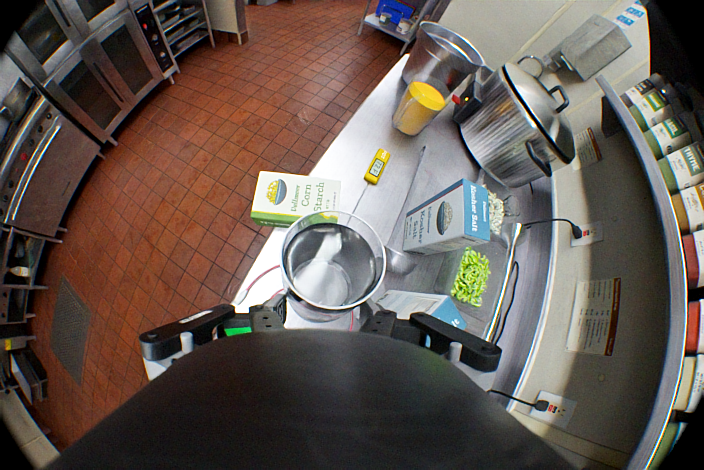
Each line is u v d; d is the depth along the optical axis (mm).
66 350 621
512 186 550
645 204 184
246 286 380
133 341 907
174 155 1230
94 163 1015
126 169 1108
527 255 565
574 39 336
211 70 1435
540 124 329
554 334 358
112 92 746
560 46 471
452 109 620
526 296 497
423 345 102
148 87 1045
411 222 446
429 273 467
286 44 1681
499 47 802
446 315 241
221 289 1154
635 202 217
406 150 524
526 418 282
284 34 1720
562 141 330
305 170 1423
